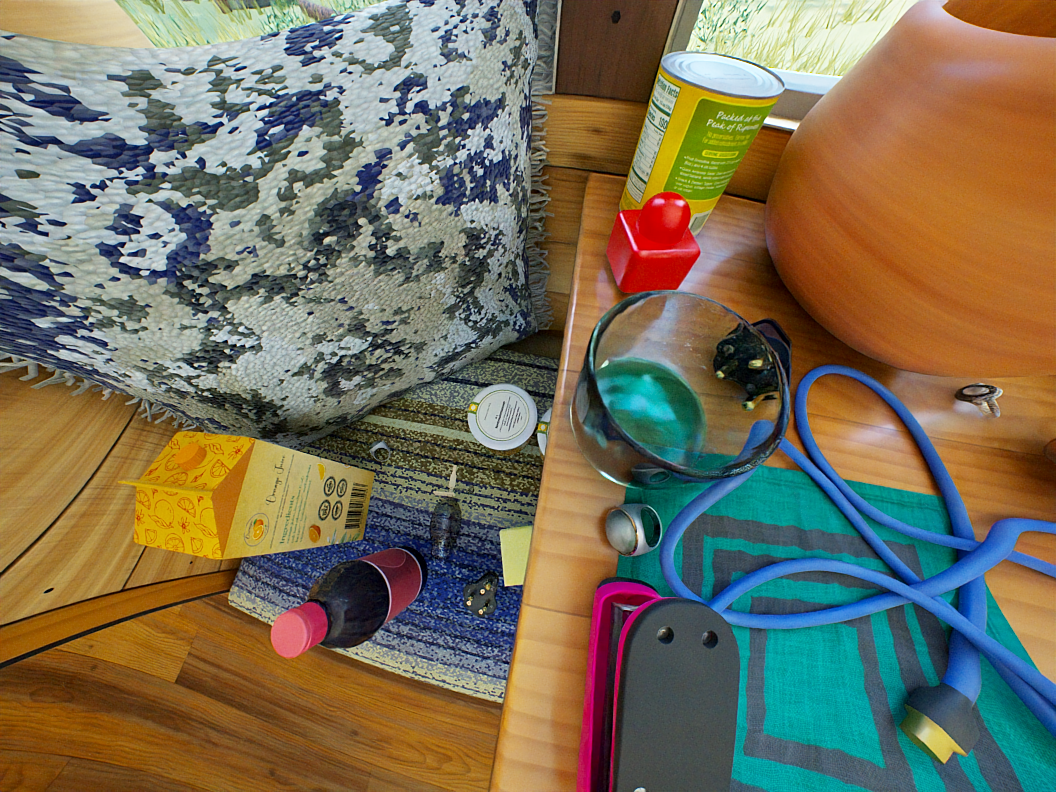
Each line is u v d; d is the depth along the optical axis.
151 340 0.168
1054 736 0.104
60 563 0.203
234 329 0.194
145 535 0.165
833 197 0.118
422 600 0.326
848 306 0.135
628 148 0.239
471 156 0.193
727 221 0.233
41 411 0.184
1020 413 0.163
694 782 0.064
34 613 0.198
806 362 0.179
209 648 0.681
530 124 0.215
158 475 0.170
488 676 0.304
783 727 0.107
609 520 0.134
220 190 0.135
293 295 0.200
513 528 0.337
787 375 0.154
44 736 0.622
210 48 0.118
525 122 0.208
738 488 0.149
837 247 0.124
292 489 0.233
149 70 0.109
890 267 0.108
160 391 0.201
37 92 0.105
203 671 0.660
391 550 0.298
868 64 0.110
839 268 0.128
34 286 0.128
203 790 0.574
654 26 0.160
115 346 0.161
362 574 0.219
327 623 0.174
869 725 0.106
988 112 0.081
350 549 0.346
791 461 0.154
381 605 0.216
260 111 0.125
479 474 0.379
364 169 0.163
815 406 0.167
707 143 0.152
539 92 0.209
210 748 0.600
